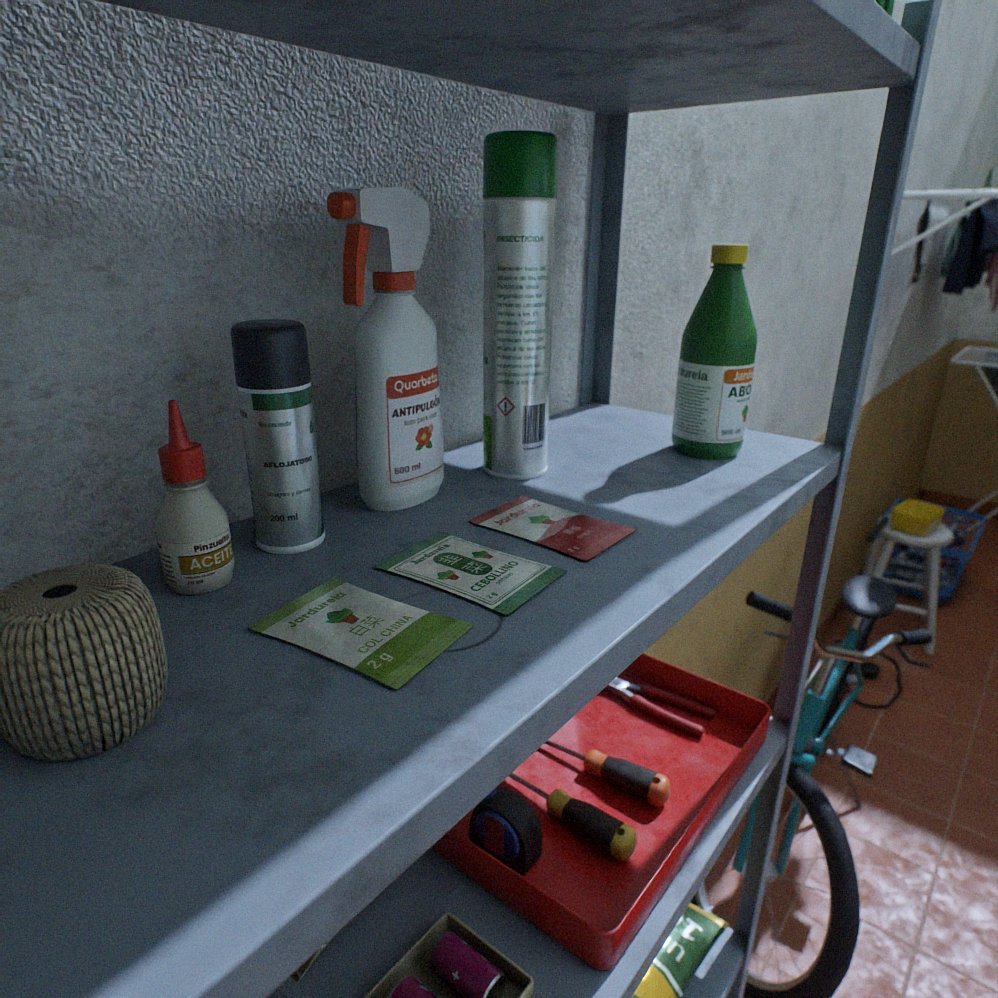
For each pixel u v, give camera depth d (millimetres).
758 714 890
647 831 752
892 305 2395
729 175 1168
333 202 498
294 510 510
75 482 482
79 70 428
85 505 491
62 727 306
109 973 229
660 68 591
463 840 686
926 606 2867
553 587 475
